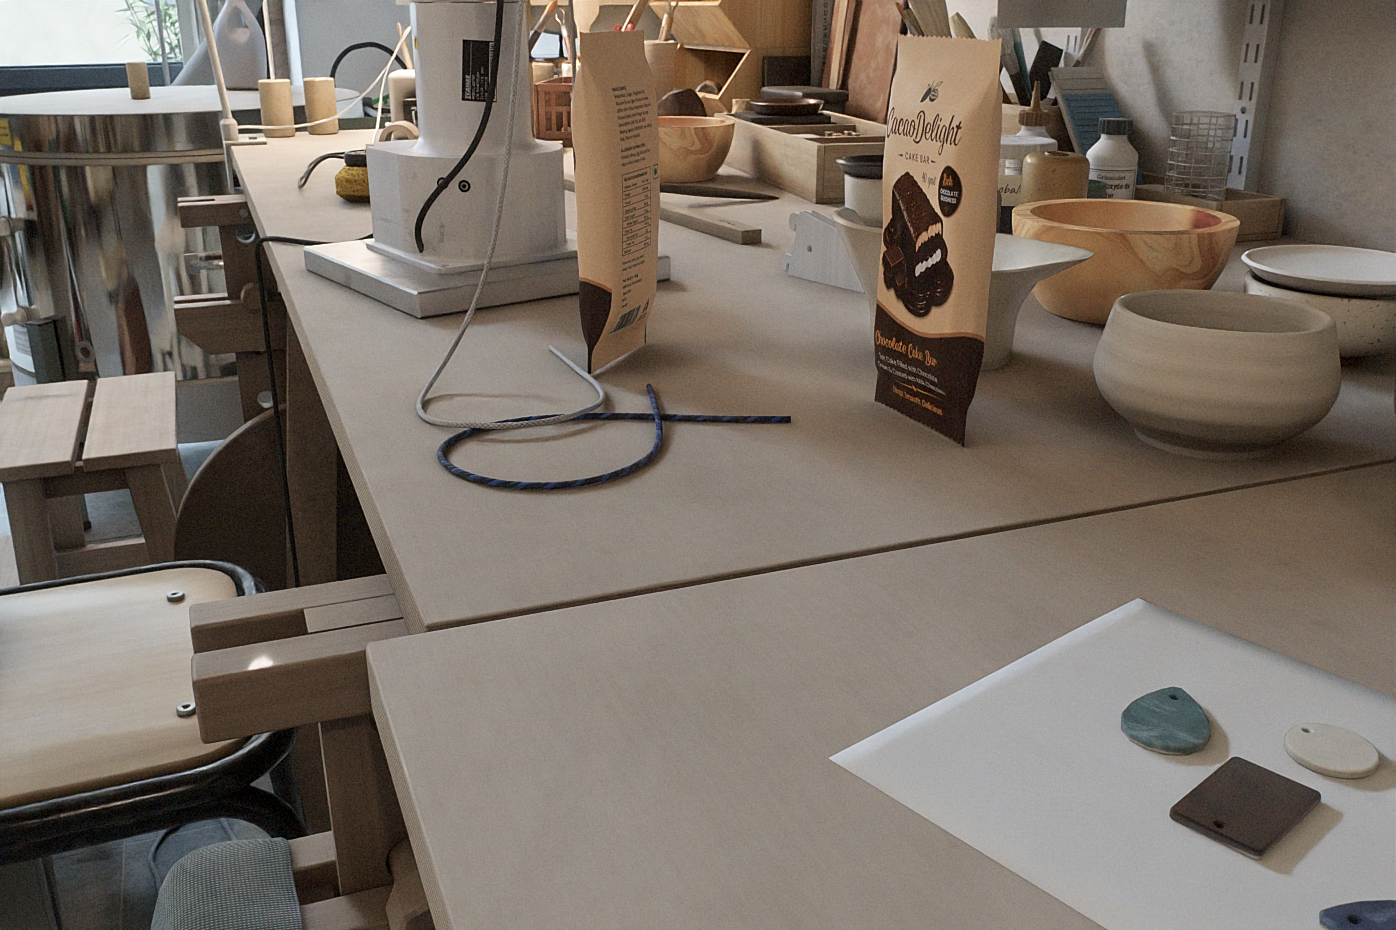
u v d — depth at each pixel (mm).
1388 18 969
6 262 2473
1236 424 527
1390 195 989
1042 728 349
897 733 347
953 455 559
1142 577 441
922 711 358
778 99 1562
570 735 346
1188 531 479
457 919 277
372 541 1639
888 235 586
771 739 345
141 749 772
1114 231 741
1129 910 279
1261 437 534
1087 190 926
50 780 740
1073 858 296
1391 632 402
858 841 303
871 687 371
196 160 2359
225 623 463
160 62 4651
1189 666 381
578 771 330
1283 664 382
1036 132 1150
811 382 665
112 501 2742
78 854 1605
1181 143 1193
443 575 443
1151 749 338
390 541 473
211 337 1465
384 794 489
